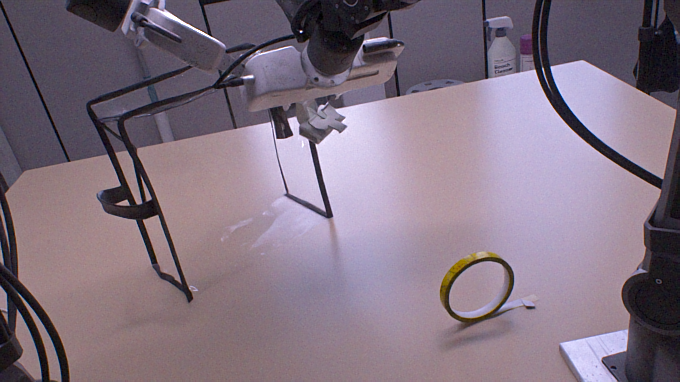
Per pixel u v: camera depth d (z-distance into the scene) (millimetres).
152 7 624
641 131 1028
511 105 1228
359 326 708
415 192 973
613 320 647
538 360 615
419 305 723
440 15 2047
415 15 2041
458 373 618
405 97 1378
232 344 718
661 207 455
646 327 493
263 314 759
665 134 1003
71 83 2069
